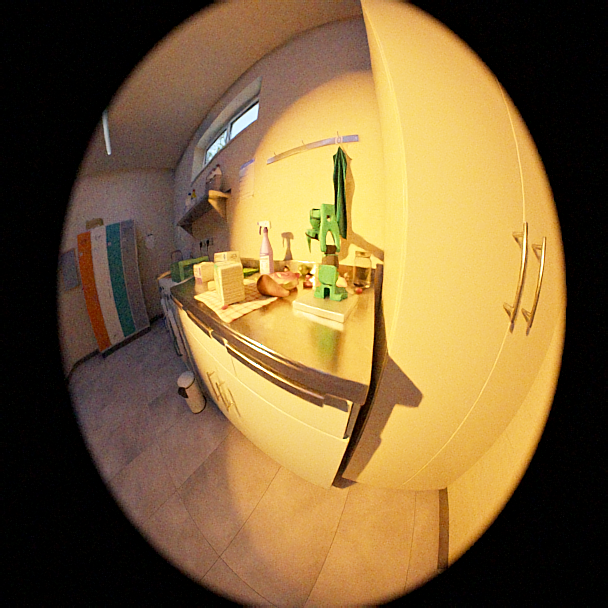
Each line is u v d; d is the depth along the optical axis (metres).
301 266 0.768
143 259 1.544
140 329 1.353
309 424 0.308
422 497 0.295
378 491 0.435
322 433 0.297
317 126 0.612
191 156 1.289
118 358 0.744
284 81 0.555
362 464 0.403
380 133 0.489
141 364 0.923
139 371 0.825
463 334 0.180
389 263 0.411
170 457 0.390
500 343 0.122
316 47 0.353
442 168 0.137
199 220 1.391
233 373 0.430
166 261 2.099
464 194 0.127
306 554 0.183
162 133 0.743
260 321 0.337
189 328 0.628
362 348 0.248
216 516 0.249
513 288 0.090
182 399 0.838
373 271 0.663
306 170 0.724
